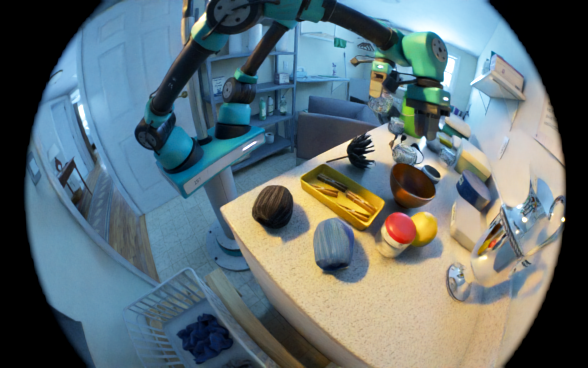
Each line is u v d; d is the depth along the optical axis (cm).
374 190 38.4
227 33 20.5
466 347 9.3
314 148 144.9
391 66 35.5
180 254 112.0
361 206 33.8
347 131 127.7
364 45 194.3
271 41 49.6
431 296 19.7
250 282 104.2
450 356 9.8
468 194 34.9
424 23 94.4
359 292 22.2
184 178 52.0
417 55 19.2
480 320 11.3
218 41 22.5
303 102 224.3
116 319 25.2
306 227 30.8
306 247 27.9
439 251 26.0
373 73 38.1
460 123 73.8
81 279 17.6
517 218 7.9
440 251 26.0
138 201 121.5
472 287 18.3
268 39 48.7
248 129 75.7
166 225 129.4
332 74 217.8
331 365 60.7
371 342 16.2
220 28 19.1
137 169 108.3
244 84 64.1
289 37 144.7
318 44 173.6
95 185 160.6
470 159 41.5
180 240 120.9
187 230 128.7
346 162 46.0
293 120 185.5
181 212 141.8
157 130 39.3
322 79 176.1
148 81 77.3
